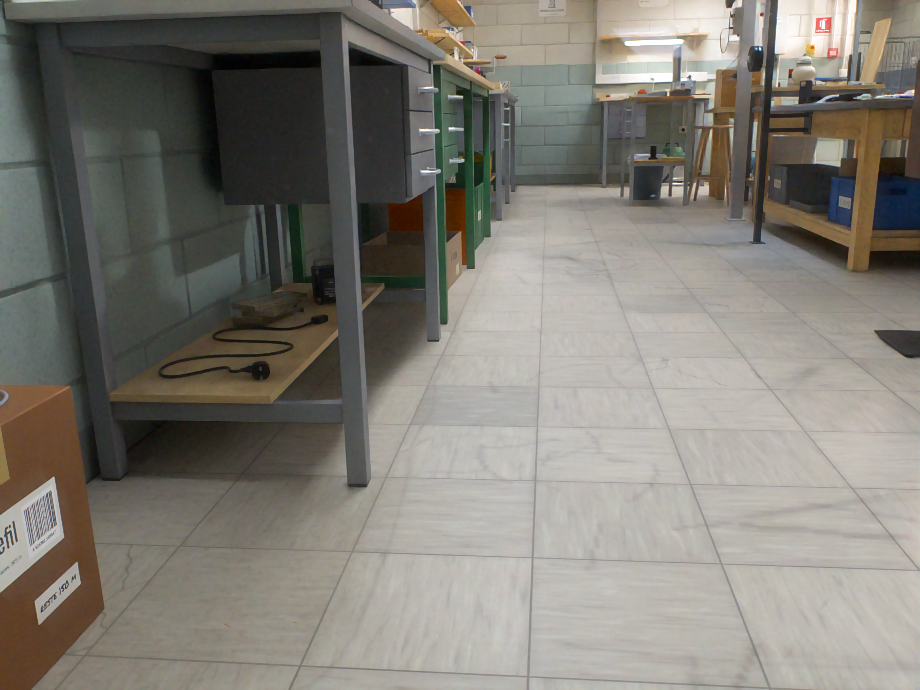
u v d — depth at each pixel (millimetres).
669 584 1261
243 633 1162
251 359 1839
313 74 2091
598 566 1316
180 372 1752
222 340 1995
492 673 1067
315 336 2027
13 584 1016
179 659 1108
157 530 1466
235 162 2170
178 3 1367
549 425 1929
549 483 1621
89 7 1383
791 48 8598
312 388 2239
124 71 1804
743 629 1147
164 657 1113
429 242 2603
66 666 1099
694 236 4937
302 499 1575
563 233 5191
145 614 1213
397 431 1912
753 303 3139
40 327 1512
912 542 1369
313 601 1237
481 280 3711
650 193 7162
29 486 1046
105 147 1728
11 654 1013
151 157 1929
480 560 1342
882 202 3795
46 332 1530
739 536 1401
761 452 1748
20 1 1415
